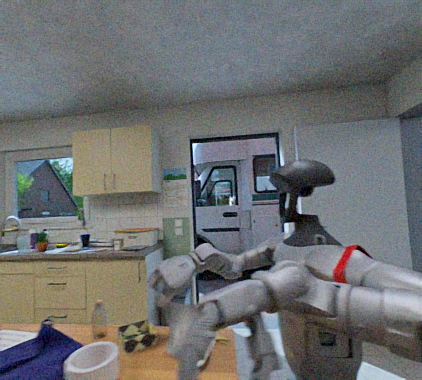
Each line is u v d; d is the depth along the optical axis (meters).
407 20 1.494
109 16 1.350
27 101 2.262
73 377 0.420
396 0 1.347
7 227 2.741
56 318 1.922
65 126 2.618
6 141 2.711
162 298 0.533
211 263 0.566
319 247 0.431
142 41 1.549
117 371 0.469
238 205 3.971
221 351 0.540
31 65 1.747
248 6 1.324
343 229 2.028
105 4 1.276
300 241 0.482
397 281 0.270
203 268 0.559
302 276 0.278
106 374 0.437
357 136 2.043
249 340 0.251
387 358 1.759
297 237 0.502
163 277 0.540
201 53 1.688
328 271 0.365
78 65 1.763
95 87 2.067
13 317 1.974
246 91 2.247
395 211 1.980
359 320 0.236
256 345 0.245
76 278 1.913
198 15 1.367
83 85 2.028
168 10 1.326
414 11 1.429
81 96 2.208
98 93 2.168
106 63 1.753
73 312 1.905
